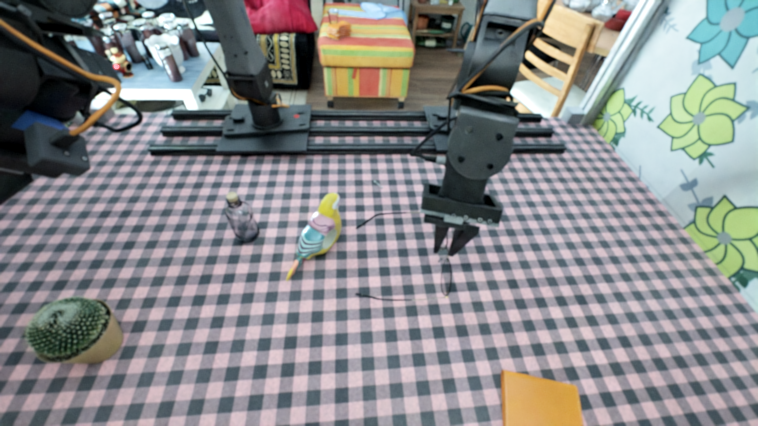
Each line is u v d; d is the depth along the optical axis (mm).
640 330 484
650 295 526
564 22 1248
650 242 605
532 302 503
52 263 489
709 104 581
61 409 366
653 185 699
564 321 486
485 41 329
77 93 273
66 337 345
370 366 424
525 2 334
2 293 451
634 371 442
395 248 554
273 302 474
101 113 249
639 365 448
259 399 389
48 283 467
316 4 2970
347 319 465
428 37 3078
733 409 416
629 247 593
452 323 472
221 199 601
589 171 737
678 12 631
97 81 282
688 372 446
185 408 377
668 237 616
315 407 388
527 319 484
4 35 214
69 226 536
